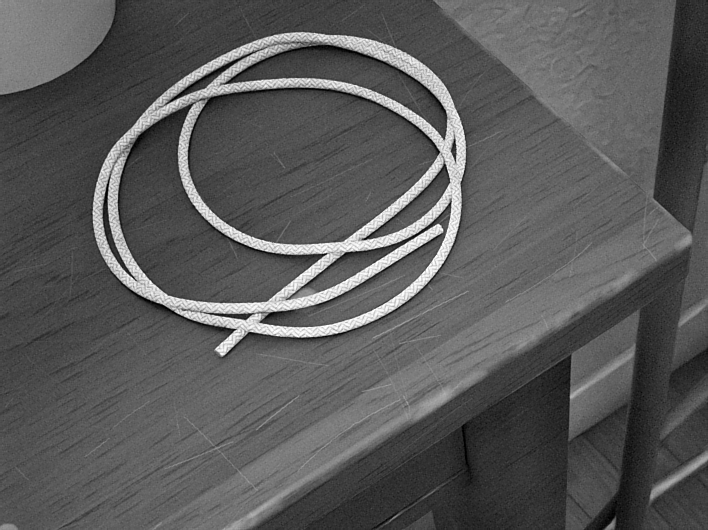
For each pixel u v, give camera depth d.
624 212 0.452
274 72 0.484
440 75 0.483
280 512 0.400
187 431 0.409
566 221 0.450
